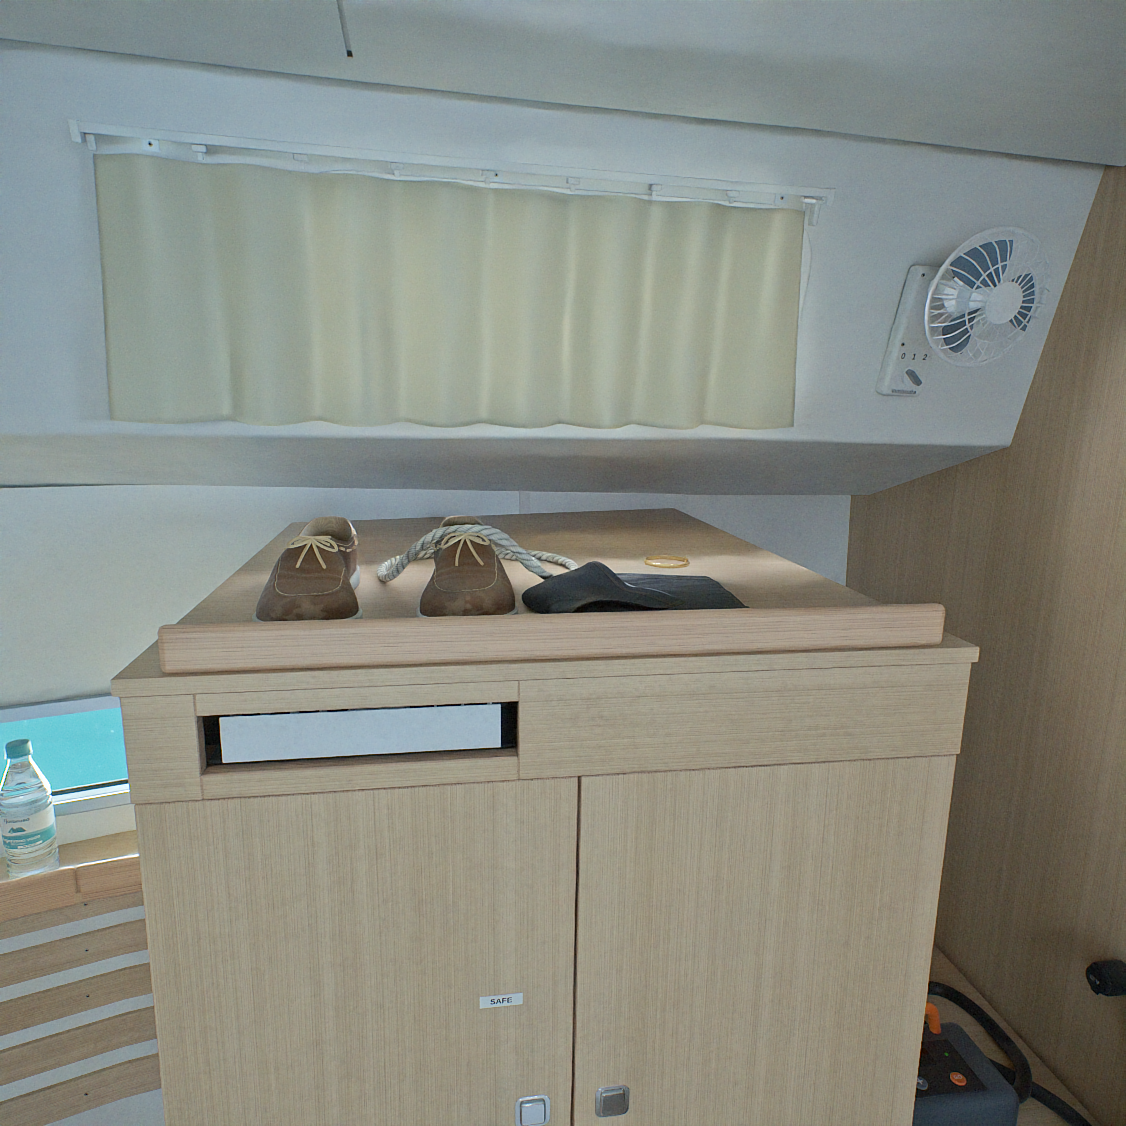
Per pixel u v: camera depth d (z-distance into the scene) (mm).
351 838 679
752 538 1747
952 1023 1190
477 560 806
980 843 1417
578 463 1320
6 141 854
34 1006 1279
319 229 909
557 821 707
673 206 982
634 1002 761
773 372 1074
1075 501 1193
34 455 1087
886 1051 823
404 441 1118
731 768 724
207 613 803
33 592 1258
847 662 714
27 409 976
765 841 746
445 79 868
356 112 909
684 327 1018
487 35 788
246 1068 710
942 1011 1378
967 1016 1368
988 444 1315
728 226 1023
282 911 683
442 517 1474
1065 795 1224
